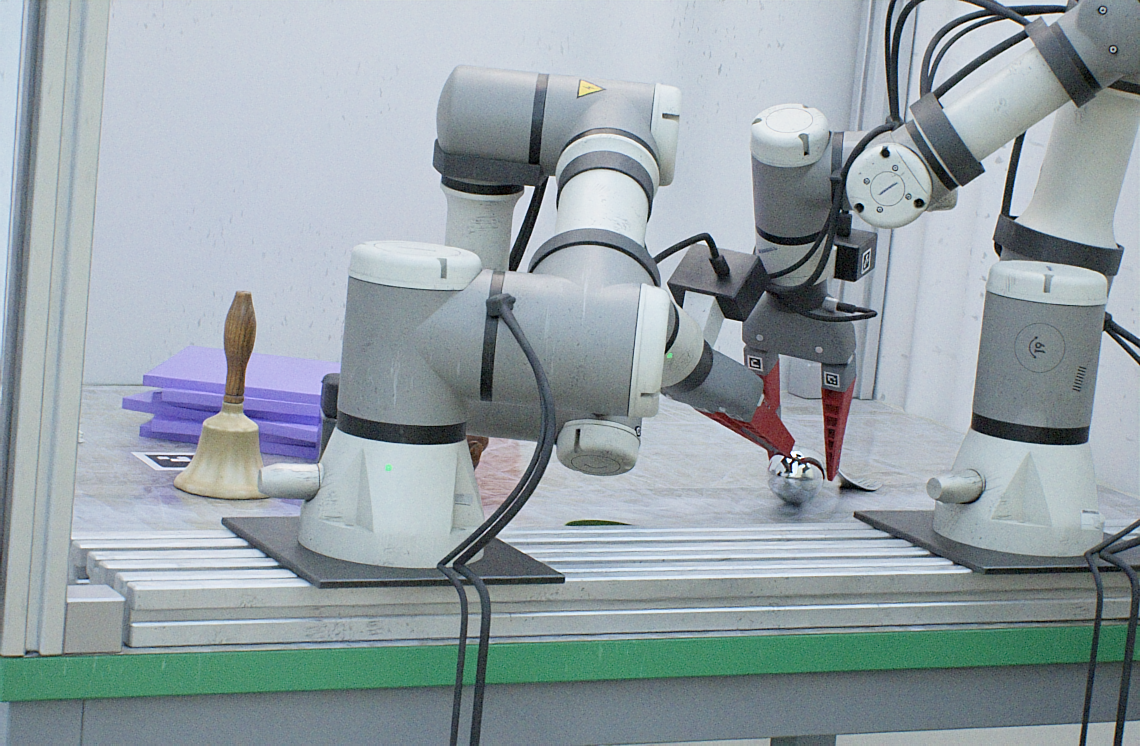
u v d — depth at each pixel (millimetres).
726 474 2849
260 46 3001
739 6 3225
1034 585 2393
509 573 2188
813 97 3274
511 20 3110
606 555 2299
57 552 2036
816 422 3153
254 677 2112
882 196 2433
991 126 2435
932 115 2443
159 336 3012
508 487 2703
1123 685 2369
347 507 2192
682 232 3242
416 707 2181
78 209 2000
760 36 3238
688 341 2526
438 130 2380
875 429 3146
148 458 2678
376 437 2183
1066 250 2508
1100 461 2999
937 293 3223
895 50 2546
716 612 2275
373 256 2172
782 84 3255
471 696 2198
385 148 3076
